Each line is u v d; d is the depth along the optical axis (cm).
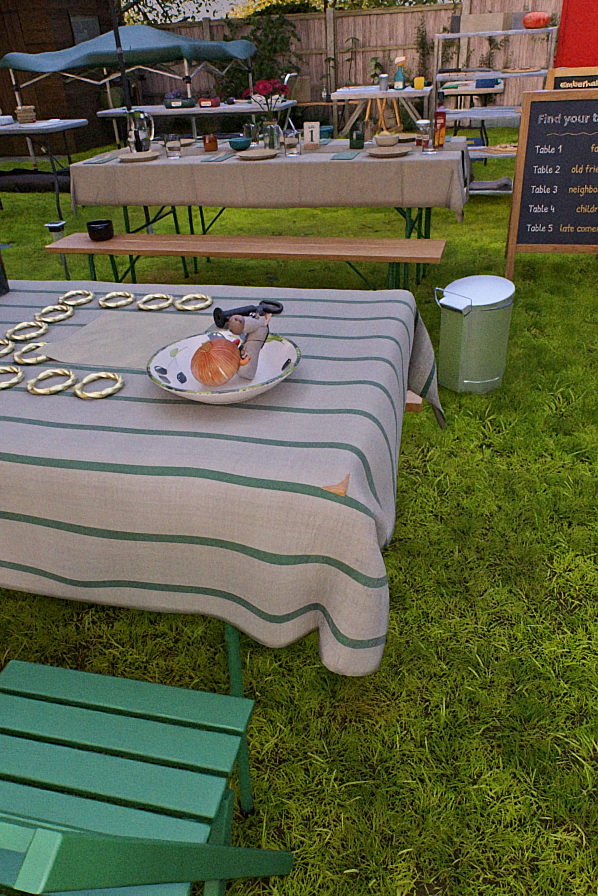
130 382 103.7
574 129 337.4
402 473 211.5
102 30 976.0
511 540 180.4
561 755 128.1
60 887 40.2
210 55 706.3
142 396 99.3
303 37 989.7
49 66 695.4
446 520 191.8
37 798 78.8
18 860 72.8
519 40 926.5
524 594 163.9
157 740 84.6
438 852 114.0
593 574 168.1
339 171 285.8
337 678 144.9
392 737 132.9
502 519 188.1
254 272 408.3
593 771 123.2
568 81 443.0
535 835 115.6
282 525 77.9
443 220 499.0
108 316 130.0
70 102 916.9
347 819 119.7
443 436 228.9
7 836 41.4
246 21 994.4
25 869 39.1
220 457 82.1
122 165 308.2
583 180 343.5
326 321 121.9
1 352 114.7
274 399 96.2
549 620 157.5
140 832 74.8
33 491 86.5
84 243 306.7
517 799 119.8
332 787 124.0
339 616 80.9
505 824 117.2
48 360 112.9
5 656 156.5
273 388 99.3
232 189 299.8
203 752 82.9
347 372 102.1
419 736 131.7
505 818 118.3
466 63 933.5
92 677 93.7
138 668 151.4
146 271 424.9
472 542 179.6
